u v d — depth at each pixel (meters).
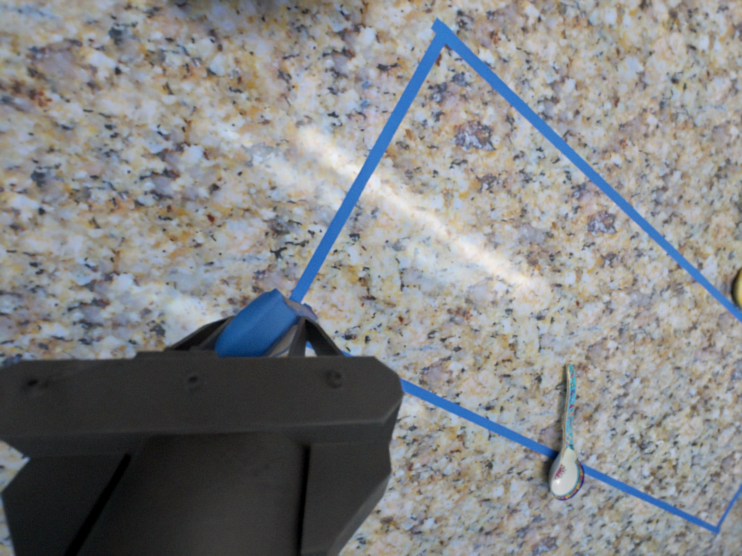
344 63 0.271
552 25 0.318
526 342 0.375
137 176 0.245
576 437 0.425
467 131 0.312
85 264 0.245
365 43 0.273
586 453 0.435
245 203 0.268
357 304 0.310
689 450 0.499
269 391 0.070
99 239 0.245
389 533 0.367
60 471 0.079
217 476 0.068
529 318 0.370
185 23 0.237
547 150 0.340
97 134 0.234
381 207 0.301
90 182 0.237
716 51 0.381
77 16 0.220
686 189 0.405
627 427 0.450
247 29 0.248
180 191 0.254
